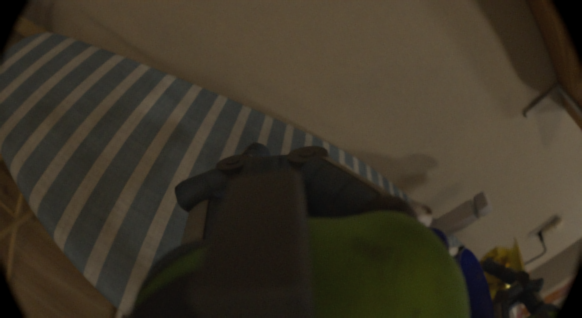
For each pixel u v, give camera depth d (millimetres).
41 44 162
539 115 348
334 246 52
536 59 283
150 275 58
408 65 351
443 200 534
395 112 408
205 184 114
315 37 345
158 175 198
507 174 458
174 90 254
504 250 349
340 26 329
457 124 402
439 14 289
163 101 238
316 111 427
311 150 119
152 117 221
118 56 225
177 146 224
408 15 301
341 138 457
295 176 52
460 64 331
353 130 443
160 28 348
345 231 57
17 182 117
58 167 142
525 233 604
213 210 106
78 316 601
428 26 305
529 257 716
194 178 115
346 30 332
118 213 161
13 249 475
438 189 513
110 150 179
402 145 450
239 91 417
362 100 403
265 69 387
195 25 345
